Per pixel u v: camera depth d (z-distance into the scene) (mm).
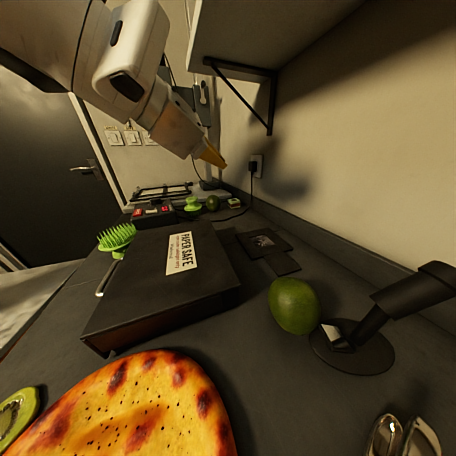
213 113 879
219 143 893
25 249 1039
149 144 993
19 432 127
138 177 1062
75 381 159
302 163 361
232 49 286
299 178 379
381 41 199
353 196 271
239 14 215
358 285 260
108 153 937
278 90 382
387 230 236
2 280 447
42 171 899
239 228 474
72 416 128
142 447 114
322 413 134
